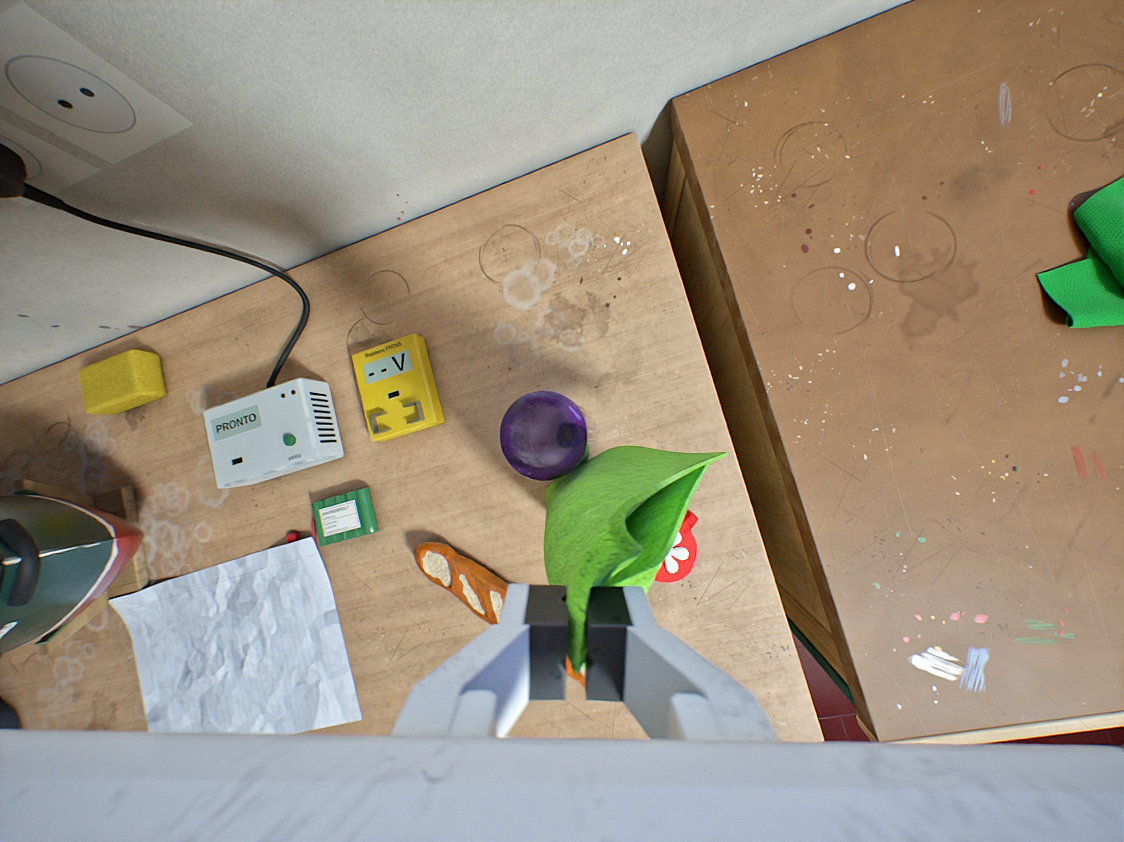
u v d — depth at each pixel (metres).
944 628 0.300
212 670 0.439
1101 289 0.286
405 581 0.403
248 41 0.233
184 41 0.225
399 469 0.409
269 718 0.424
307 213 0.375
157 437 0.466
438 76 0.283
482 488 0.392
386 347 0.394
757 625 0.342
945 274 0.309
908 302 0.313
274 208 0.359
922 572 0.304
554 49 0.286
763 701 0.339
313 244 0.420
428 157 0.349
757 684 0.340
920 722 0.301
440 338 0.406
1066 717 0.285
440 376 0.404
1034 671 0.289
